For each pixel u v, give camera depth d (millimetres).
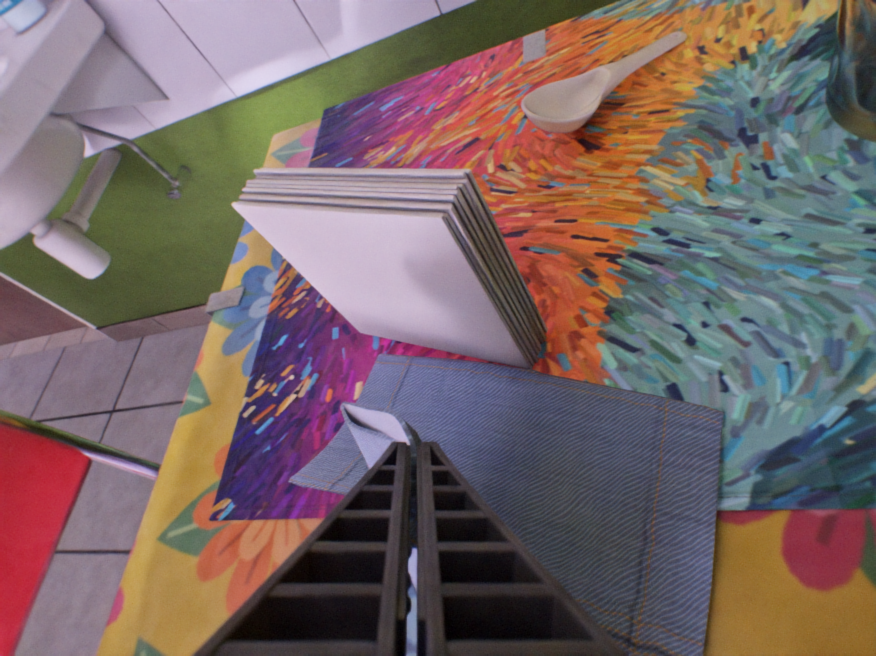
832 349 240
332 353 363
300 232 261
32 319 1960
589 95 364
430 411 305
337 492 266
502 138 401
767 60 336
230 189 1204
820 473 220
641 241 308
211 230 1328
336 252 264
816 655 194
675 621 213
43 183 797
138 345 1797
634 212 320
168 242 1381
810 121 303
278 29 879
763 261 273
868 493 210
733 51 351
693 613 211
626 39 400
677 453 240
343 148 482
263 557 306
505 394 290
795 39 336
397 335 335
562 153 368
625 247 310
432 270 239
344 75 946
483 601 75
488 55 462
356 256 259
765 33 348
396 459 139
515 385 290
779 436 232
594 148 359
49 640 1325
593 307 299
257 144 1090
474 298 247
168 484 365
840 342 241
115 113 1047
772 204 287
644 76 373
